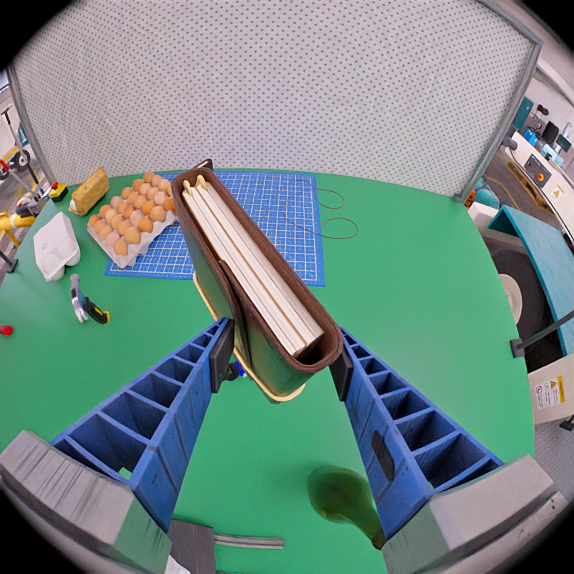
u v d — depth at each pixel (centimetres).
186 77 51.1
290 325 8.2
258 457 38.9
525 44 24.3
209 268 8.9
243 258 9.4
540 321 81.3
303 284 8.4
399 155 76.1
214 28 38.8
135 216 57.6
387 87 55.0
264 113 64.9
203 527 27.2
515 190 277.4
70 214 66.5
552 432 63.0
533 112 557.4
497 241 193.0
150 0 25.1
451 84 49.0
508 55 31.6
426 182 84.9
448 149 70.5
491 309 61.1
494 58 35.1
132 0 22.6
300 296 8.6
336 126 68.8
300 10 35.9
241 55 47.6
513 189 277.0
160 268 57.9
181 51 43.2
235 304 8.4
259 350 9.7
